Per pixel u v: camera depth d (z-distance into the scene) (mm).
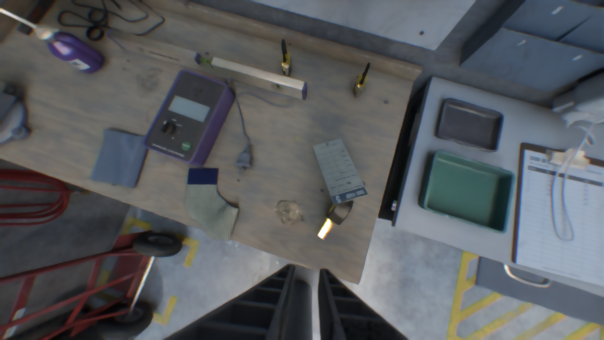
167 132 501
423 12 392
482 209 505
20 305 759
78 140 574
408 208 512
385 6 404
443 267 1342
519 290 1305
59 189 1003
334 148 548
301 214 532
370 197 537
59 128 580
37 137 576
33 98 597
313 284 1321
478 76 533
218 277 1347
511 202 512
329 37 566
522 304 1299
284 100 587
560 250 487
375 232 1385
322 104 584
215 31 629
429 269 1341
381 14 422
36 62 618
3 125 562
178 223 1410
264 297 76
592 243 489
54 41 517
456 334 1274
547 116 549
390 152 558
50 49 528
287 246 519
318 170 551
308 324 892
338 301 75
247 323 62
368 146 561
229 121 578
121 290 1334
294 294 1134
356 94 558
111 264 1368
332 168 515
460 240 497
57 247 1073
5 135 561
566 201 507
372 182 544
